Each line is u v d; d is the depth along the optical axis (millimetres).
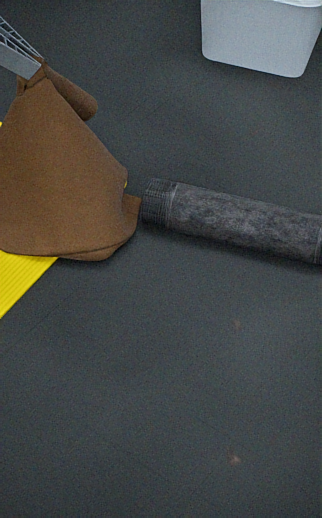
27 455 987
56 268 1126
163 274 1126
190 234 1146
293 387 1044
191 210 1131
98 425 1010
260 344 1075
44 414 1015
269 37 1296
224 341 1075
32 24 1374
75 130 1097
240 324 1089
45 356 1056
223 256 1144
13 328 1076
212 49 1330
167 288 1115
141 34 1370
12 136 1110
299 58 1352
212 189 1205
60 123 1090
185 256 1142
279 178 1220
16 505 955
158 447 997
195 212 1130
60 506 956
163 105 1288
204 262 1138
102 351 1062
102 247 1116
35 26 1372
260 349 1071
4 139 1120
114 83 1309
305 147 1252
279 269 1136
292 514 960
